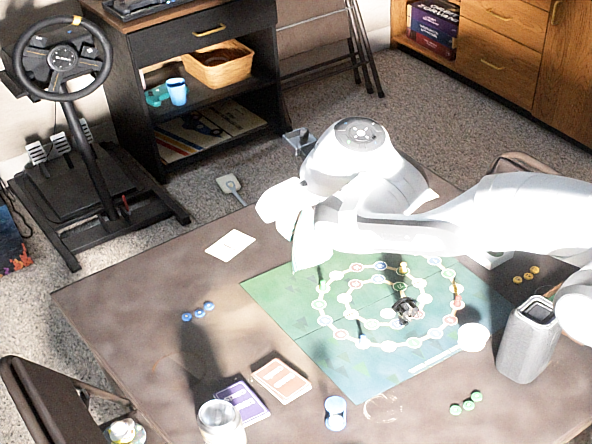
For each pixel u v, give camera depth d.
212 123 3.023
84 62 2.119
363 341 1.392
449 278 1.514
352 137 1.054
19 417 2.101
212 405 1.185
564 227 0.836
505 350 1.269
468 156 2.905
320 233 1.080
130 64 2.435
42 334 2.334
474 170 2.840
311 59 3.346
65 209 2.677
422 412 1.287
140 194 2.750
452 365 1.358
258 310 1.478
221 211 2.729
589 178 2.780
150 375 1.371
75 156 2.856
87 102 2.872
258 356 1.395
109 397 1.594
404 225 0.971
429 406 1.295
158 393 1.341
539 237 0.865
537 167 1.663
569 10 2.515
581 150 2.910
